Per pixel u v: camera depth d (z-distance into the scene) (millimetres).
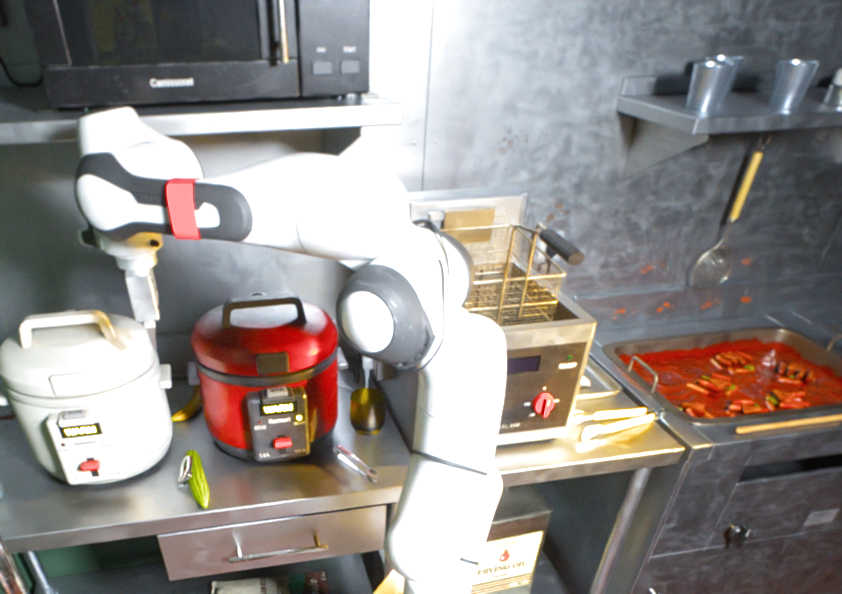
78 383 1142
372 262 745
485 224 1397
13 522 1238
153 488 1313
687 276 1802
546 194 1577
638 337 1807
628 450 1394
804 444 1462
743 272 1828
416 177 1494
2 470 1366
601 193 1602
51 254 1450
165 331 1616
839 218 1776
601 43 1389
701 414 1568
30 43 1208
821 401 1634
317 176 730
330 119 1039
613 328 1843
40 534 1213
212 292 1575
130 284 974
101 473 1246
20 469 1368
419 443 863
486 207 1381
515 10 1321
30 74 1230
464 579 1025
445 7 1295
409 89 1376
